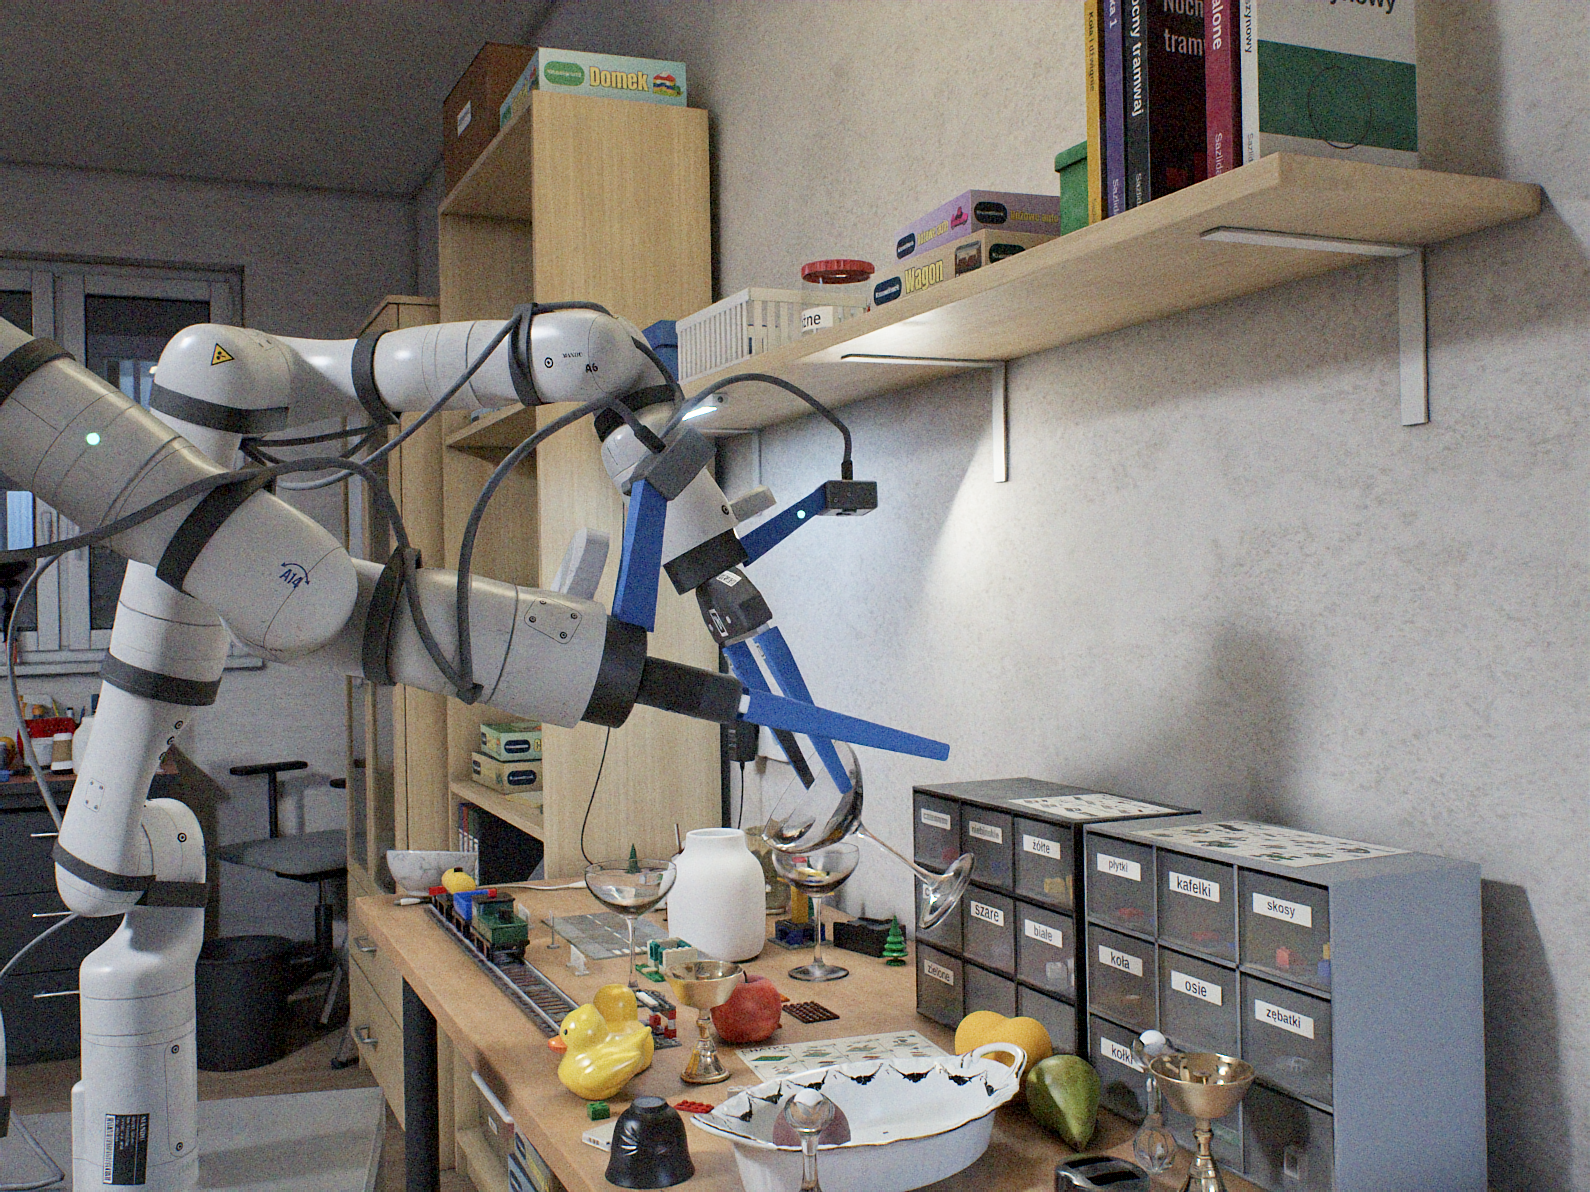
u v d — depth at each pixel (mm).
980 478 1825
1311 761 1325
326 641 819
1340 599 1290
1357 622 1273
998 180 1777
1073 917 1352
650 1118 1172
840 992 1711
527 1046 1528
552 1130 1286
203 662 1271
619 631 875
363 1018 3675
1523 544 1121
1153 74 1196
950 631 1897
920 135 1947
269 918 4975
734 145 2528
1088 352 1619
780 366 1774
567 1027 1366
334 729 5064
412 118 4352
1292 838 1239
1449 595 1184
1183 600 1481
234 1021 3881
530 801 2775
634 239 2525
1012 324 1521
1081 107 1623
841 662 2185
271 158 4717
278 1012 3962
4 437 777
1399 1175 1083
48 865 3964
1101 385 1598
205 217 4923
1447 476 1184
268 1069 3901
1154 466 1519
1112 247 1183
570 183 2483
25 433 774
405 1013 2264
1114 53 1238
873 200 2070
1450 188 1066
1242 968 1148
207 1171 1358
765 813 2452
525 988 1732
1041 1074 1261
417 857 2213
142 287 4941
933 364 1754
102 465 780
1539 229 1105
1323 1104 1073
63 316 4850
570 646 850
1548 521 1101
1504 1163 1146
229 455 1229
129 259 4859
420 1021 2258
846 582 2166
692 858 1865
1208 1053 1141
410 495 3182
